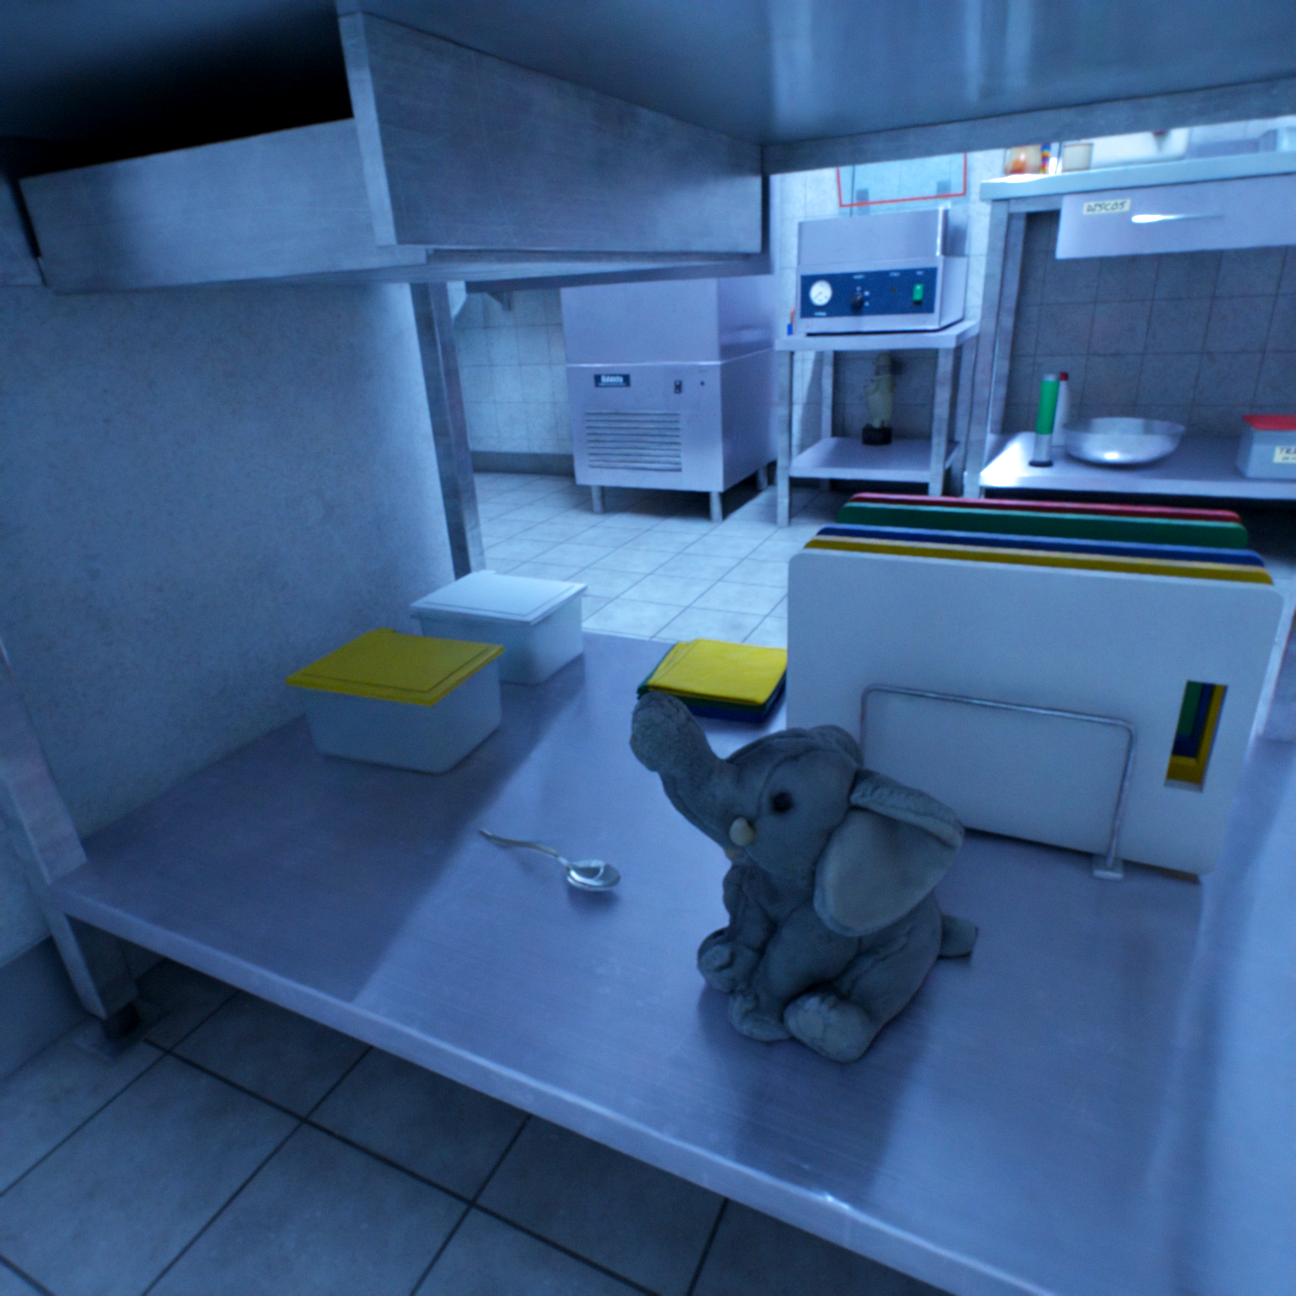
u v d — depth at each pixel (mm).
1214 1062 565
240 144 563
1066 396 2398
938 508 887
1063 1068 567
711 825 545
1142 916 693
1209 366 2465
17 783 778
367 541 1248
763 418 2906
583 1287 661
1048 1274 452
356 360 1185
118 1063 885
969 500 910
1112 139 2015
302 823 887
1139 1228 471
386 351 1234
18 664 842
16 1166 783
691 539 2572
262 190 570
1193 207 1802
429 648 1033
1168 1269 451
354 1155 774
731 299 2510
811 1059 585
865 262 2268
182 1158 781
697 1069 582
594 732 1033
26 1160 788
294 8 425
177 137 718
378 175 466
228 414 1016
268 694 1122
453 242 520
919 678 768
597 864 784
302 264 578
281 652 1132
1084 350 2585
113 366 888
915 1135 529
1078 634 693
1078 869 751
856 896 538
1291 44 629
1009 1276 453
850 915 538
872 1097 555
